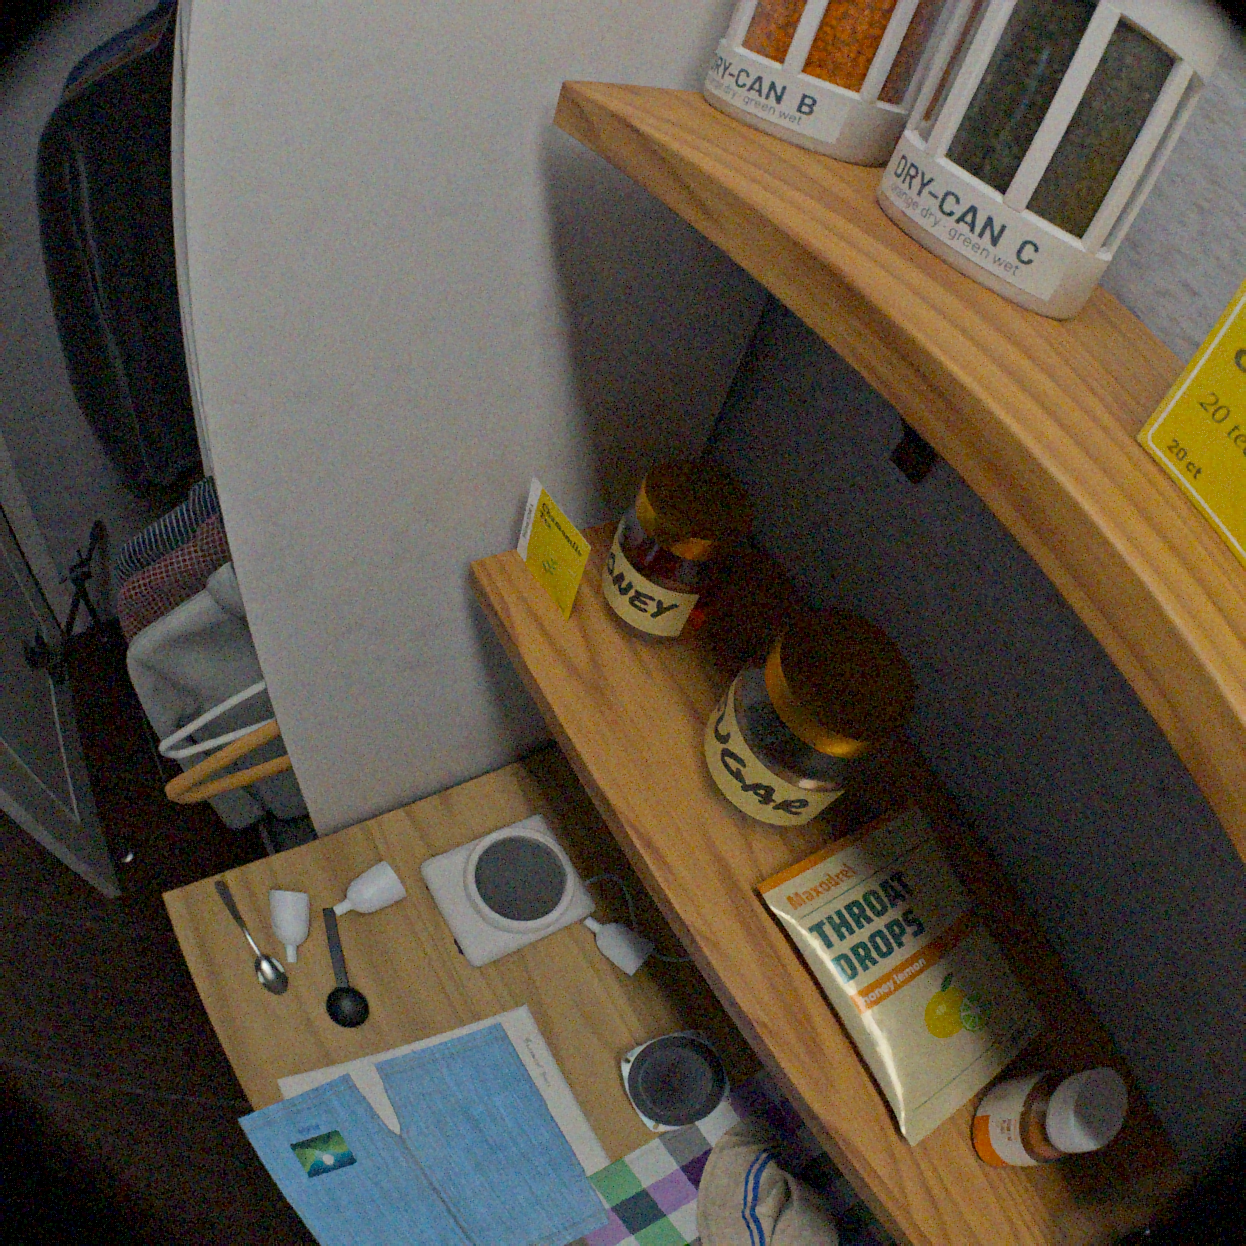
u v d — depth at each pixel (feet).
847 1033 1.151
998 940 1.327
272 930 2.129
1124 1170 0.980
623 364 1.464
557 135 0.961
